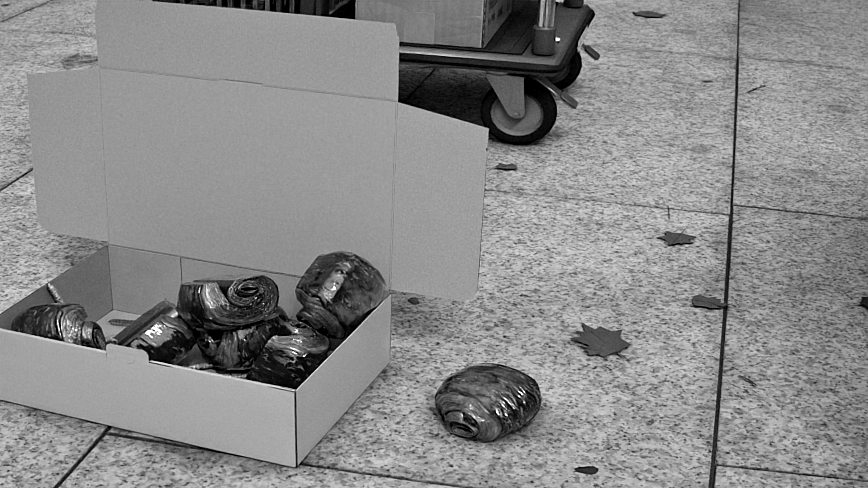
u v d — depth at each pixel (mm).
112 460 1276
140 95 1448
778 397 1436
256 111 1409
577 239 1849
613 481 1270
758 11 3354
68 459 1274
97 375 1309
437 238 1402
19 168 2061
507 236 1852
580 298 1666
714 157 2212
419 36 2157
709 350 1539
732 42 3008
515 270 1742
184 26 1391
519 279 1715
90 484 1233
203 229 1495
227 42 1383
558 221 1911
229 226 1482
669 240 1850
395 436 1340
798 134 2355
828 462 1308
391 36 1319
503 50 2140
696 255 1808
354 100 1366
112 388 1310
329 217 1434
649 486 1262
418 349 1523
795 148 2276
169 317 1401
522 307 1636
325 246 1451
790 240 1864
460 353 1516
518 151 2205
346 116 1377
